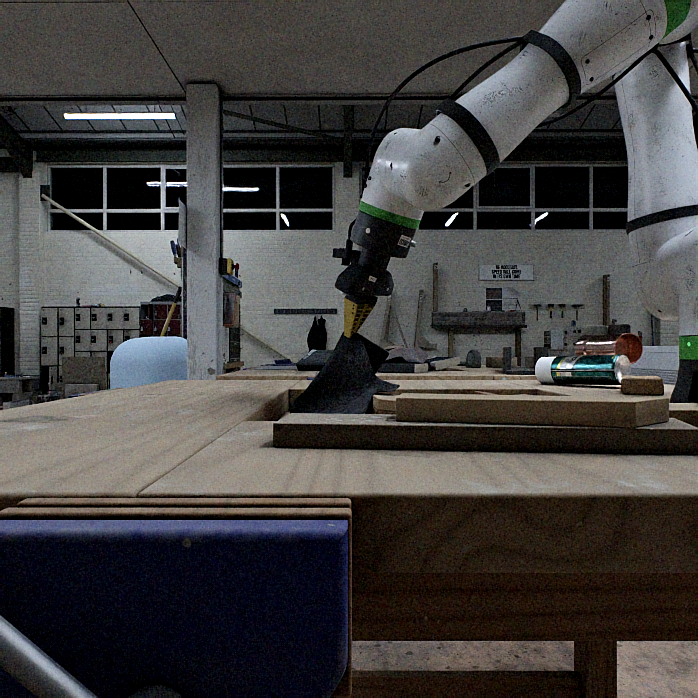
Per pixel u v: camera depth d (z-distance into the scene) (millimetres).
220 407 760
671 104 842
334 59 2532
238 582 256
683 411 528
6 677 257
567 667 1604
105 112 8968
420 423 447
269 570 256
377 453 425
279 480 338
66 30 2295
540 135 10337
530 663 1625
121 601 256
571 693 1259
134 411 712
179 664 256
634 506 308
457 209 10811
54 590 257
